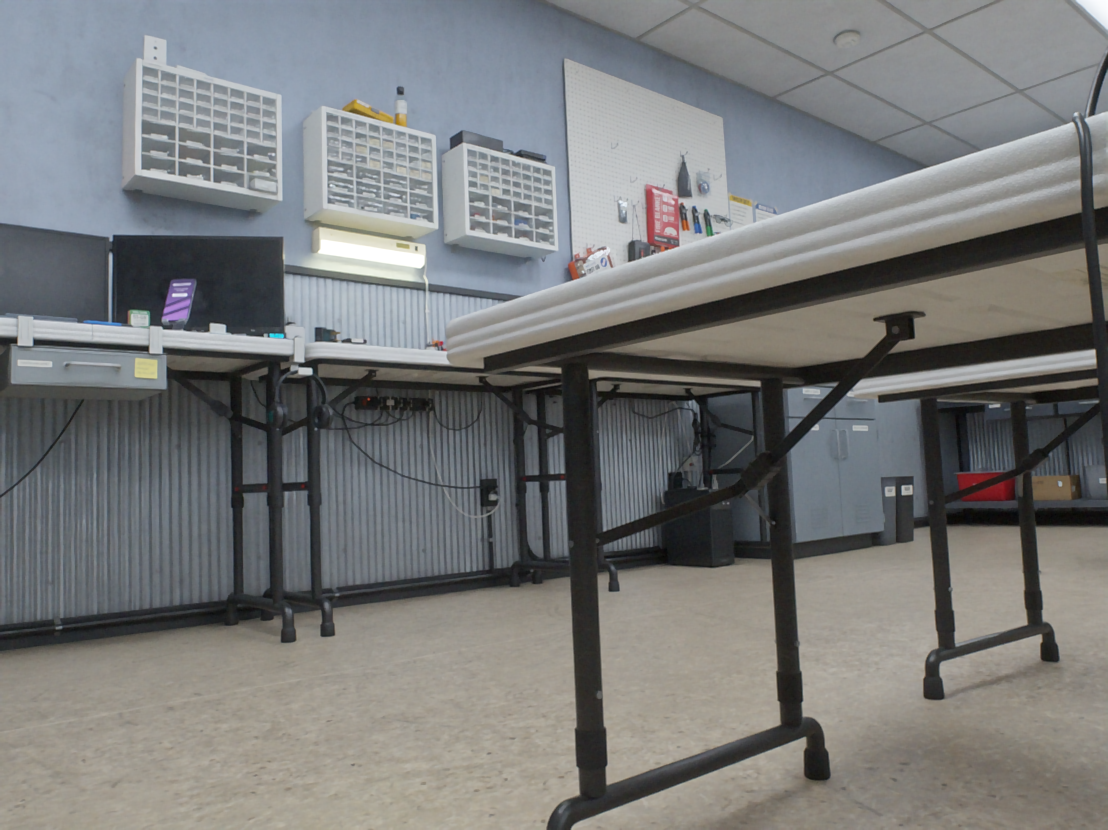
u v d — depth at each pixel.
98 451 2.716
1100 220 0.484
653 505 4.329
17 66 2.675
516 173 3.780
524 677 1.913
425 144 3.507
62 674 2.117
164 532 2.823
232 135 2.943
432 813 1.131
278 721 1.618
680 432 4.503
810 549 4.342
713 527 4.025
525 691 1.783
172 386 2.883
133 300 2.650
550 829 0.906
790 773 1.225
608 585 3.333
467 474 3.616
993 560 3.786
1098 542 4.359
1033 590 1.806
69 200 2.742
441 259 3.657
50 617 2.582
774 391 1.205
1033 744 1.293
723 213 4.915
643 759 1.317
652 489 4.335
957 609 2.549
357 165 3.248
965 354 1.080
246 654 2.309
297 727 1.572
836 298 0.628
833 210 0.575
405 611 3.011
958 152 6.405
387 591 3.289
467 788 1.221
